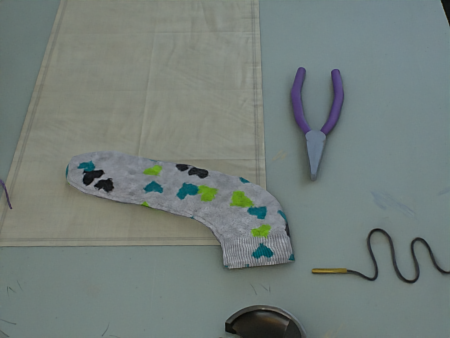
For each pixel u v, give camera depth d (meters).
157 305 0.668
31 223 0.739
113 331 0.650
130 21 0.985
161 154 0.805
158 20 0.985
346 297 0.670
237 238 0.709
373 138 0.817
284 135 0.823
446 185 0.765
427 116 0.841
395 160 0.792
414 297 0.668
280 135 0.823
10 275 0.695
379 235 0.719
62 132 0.833
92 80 0.898
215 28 0.970
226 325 0.639
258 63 0.915
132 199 0.748
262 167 0.788
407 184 0.767
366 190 0.762
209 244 0.715
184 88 0.884
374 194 0.758
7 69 0.918
